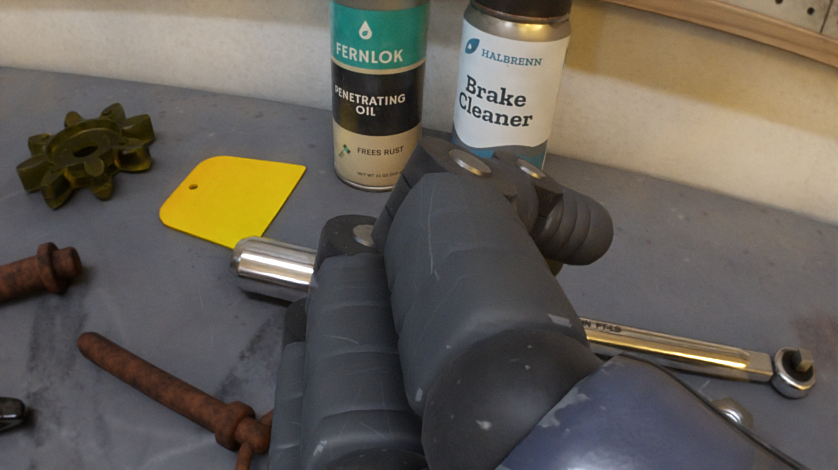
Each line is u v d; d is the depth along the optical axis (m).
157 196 0.406
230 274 0.324
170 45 0.519
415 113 0.392
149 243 0.370
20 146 0.452
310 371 0.065
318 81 0.504
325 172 0.436
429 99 0.487
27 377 0.283
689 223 0.415
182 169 0.432
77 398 0.278
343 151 0.407
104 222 0.383
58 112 0.495
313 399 0.059
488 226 0.054
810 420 0.287
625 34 0.401
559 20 0.305
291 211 0.401
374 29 0.336
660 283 0.367
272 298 0.342
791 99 0.388
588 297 0.355
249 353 0.311
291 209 0.402
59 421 0.266
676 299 0.357
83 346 0.288
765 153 0.424
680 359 0.302
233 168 0.430
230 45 0.502
